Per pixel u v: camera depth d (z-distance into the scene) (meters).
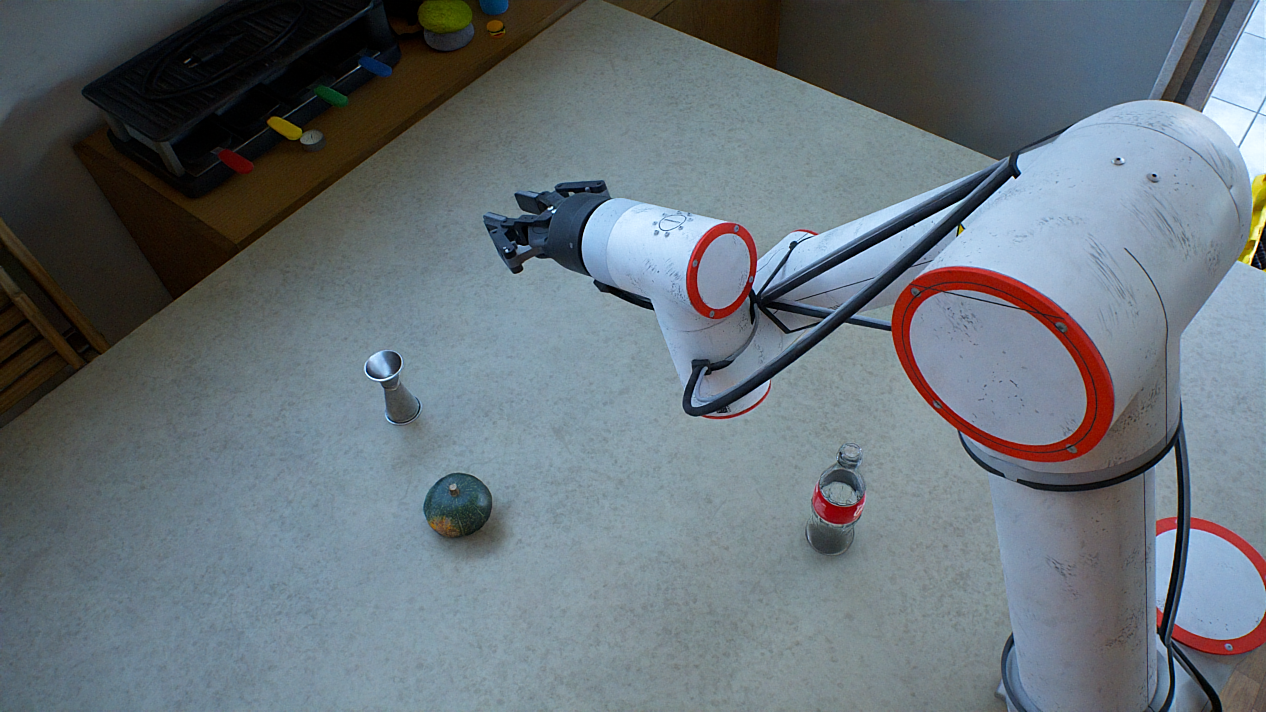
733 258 0.760
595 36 1.599
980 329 0.443
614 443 1.097
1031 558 0.551
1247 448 1.056
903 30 2.434
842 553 1.000
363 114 1.582
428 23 1.630
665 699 0.914
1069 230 0.430
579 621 0.966
